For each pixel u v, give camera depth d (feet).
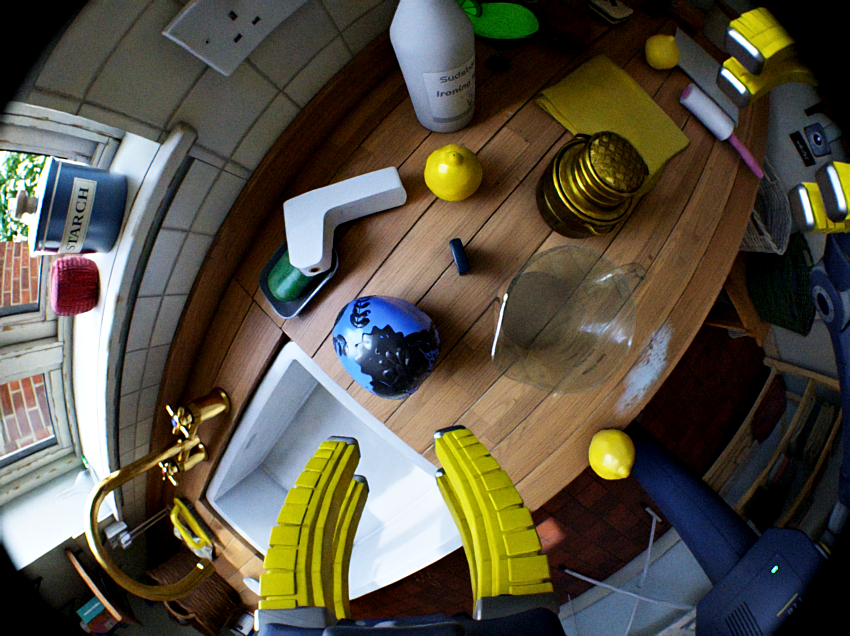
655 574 3.214
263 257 1.274
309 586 0.212
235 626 1.640
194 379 1.463
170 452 1.107
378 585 1.528
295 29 0.560
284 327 1.295
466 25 0.505
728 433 3.438
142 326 0.918
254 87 0.662
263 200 1.126
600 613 3.453
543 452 1.168
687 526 1.216
